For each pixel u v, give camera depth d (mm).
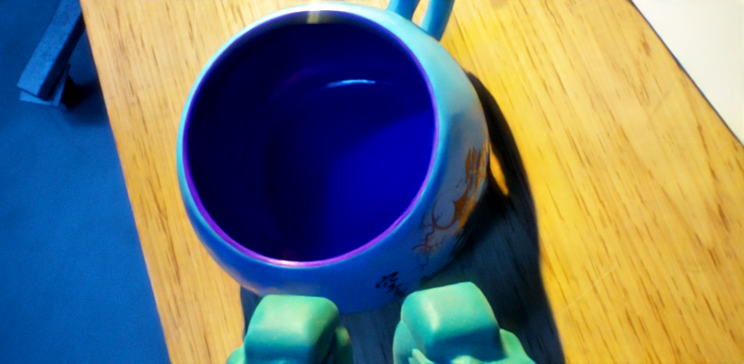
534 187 318
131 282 1143
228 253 273
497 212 319
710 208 303
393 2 287
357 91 336
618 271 306
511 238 316
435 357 149
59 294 1163
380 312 322
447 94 269
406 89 329
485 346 150
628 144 314
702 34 314
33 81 1118
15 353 1160
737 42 311
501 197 320
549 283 310
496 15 335
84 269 1162
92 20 376
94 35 374
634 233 307
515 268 314
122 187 1175
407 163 325
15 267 1187
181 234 346
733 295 295
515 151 323
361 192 326
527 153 321
